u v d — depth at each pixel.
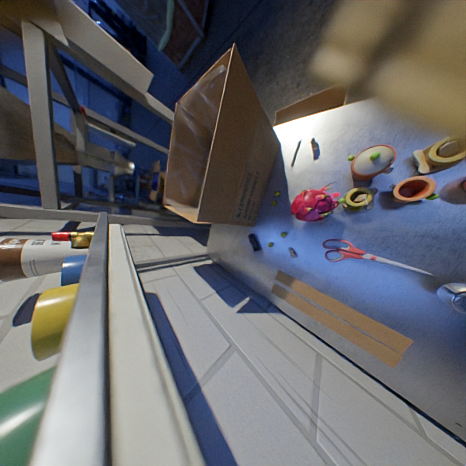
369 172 0.263
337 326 0.354
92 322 0.084
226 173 0.323
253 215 0.518
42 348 0.133
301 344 0.371
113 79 0.577
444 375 0.233
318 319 0.387
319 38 0.973
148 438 0.051
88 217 0.677
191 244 1.031
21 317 0.259
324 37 0.950
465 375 0.218
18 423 0.074
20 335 0.231
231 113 0.265
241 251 0.614
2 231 0.538
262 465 0.165
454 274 0.227
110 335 0.087
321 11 0.957
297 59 1.095
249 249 0.580
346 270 0.342
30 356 0.208
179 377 0.236
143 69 0.525
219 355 0.291
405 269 0.269
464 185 0.215
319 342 0.392
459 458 0.209
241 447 0.176
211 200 0.318
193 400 0.211
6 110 0.524
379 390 0.291
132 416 0.056
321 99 0.642
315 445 0.193
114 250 0.197
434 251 0.243
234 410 0.211
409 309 0.265
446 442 0.225
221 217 0.376
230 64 0.222
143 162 6.028
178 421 0.059
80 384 0.056
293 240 0.443
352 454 0.190
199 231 1.583
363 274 0.317
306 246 0.413
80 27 0.415
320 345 0.382
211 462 0.159
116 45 0.451
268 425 0.202
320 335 0.384
